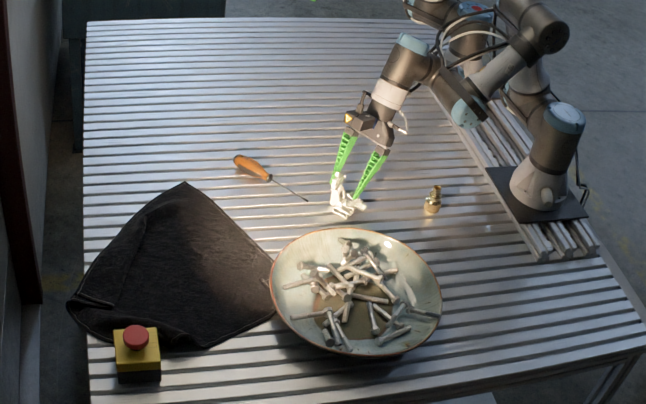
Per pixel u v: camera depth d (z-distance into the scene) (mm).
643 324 1322
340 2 4115
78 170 2699
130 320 1152
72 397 1939
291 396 1118
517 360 1237
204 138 1605
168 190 1450
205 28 1999
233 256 1334
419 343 1168
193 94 1737
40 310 2161
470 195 1581
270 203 1466
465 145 1710
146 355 1076
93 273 1235
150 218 1362
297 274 1303
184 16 2516
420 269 1318
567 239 1449
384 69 1391
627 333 1300
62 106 3005
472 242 1452
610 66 4017
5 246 1918
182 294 1247
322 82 1849
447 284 1353
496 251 1439
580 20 4481
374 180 1573
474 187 1593
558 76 3799
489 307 1326
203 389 1106
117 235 1332
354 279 1306
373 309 1267
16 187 1879
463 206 1537
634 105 3693
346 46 2015
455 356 1232
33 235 2125
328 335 1167
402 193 1544
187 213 1405
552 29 1266
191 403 1090
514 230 1498
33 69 2254
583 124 1401
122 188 1443
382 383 1173
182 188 1461
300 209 1464
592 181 3077
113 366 1113
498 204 1557
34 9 2256
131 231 1325
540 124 1447
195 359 1149
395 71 1372
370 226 1451
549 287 1391
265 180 1500
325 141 1653
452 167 1647
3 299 1814
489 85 1324
